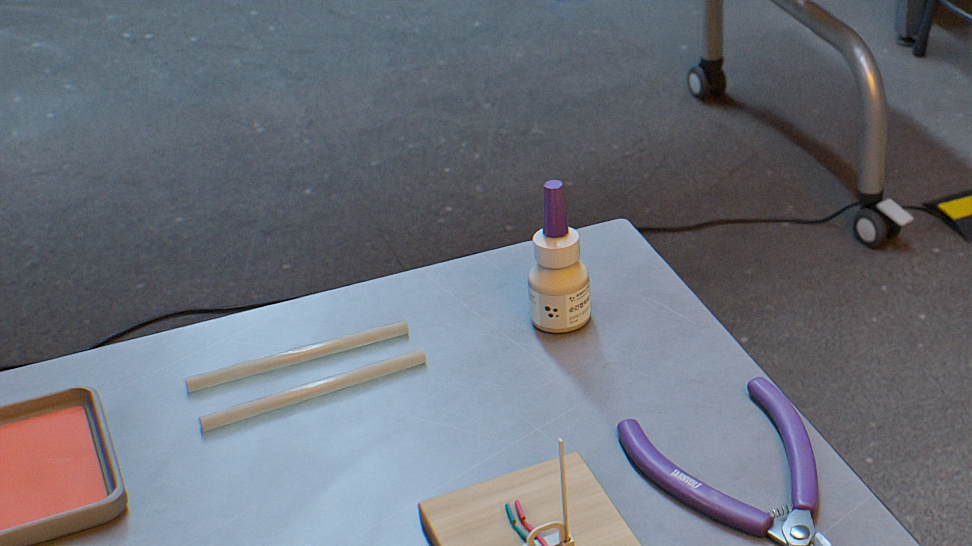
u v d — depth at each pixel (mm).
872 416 1892
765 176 2420
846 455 1823
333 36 2796
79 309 1997
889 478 1790
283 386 702
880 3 3087
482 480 652
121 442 661
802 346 2016
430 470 656
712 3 2547
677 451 677
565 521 599
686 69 2757
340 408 690
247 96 2564
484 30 2858
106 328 1963
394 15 2896
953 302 2130
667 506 645
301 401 693
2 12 2807
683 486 644
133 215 2210
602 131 2525
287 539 615
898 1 2873
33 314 1981
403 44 2783
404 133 2479
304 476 648
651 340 750
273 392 697
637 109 2604
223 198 2266
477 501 628
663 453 675
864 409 1904
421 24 2866
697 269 2167
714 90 2657
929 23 2827
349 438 672
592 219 2273
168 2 2890
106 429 650
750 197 2358
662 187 2370
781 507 648
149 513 623
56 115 2466
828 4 3067
